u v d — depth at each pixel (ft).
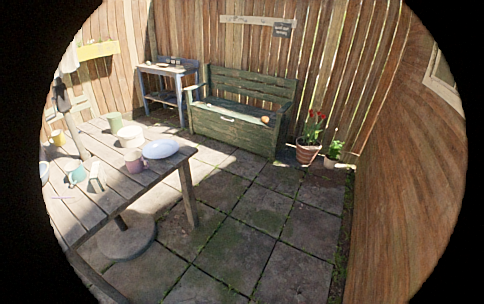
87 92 6.748
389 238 2.714
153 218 4.584
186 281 3.588
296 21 5.818
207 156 7.165
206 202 5.352
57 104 2.174
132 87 8.570
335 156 6.914
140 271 3.608
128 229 4.111
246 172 6.575
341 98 6.478
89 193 2.286
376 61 5.420
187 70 7.813
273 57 6.827
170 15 7.742
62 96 2.198
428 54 3.016
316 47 6.022
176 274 3.675
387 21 4.725
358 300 2.776
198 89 8.901
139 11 7.387
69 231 1.784
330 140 7.434
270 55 6.838
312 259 4.201
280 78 6.780
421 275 1.575
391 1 4.356
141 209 4.749
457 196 1.484
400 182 3.019
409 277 1.795
